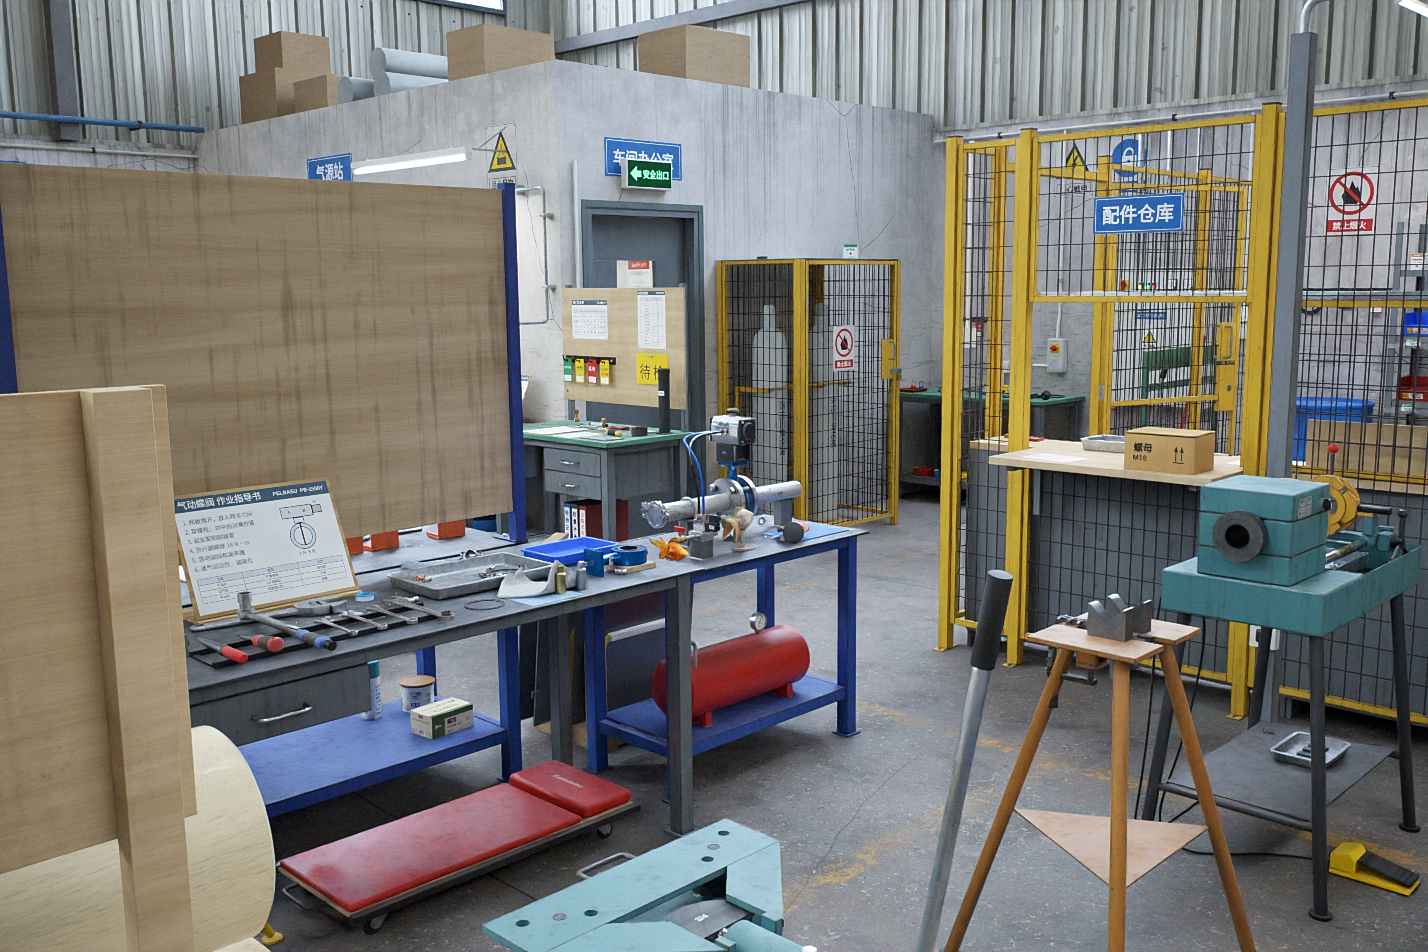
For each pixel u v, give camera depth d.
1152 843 2.690
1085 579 5.182
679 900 2.098
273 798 3.590
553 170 7.109
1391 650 4.387
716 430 4.311
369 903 3.135
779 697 4.417
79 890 1.098
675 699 3.679
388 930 3.205
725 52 8.324
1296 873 3.460
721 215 8.030
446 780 4.174
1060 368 8.944
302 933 3.195
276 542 3.285
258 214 3.337
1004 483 5.399
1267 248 4.428
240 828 1.202
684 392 6.488
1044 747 4.411
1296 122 3.926
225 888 1.188
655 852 2.117
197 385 3.267
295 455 3.479
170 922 0.940
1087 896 3.343
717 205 7.996
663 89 7.578
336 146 8.711
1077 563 5.199
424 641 3.030
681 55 8.106
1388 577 3.449
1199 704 4.839
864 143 8.973
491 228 3.862
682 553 3.843
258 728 2.748
